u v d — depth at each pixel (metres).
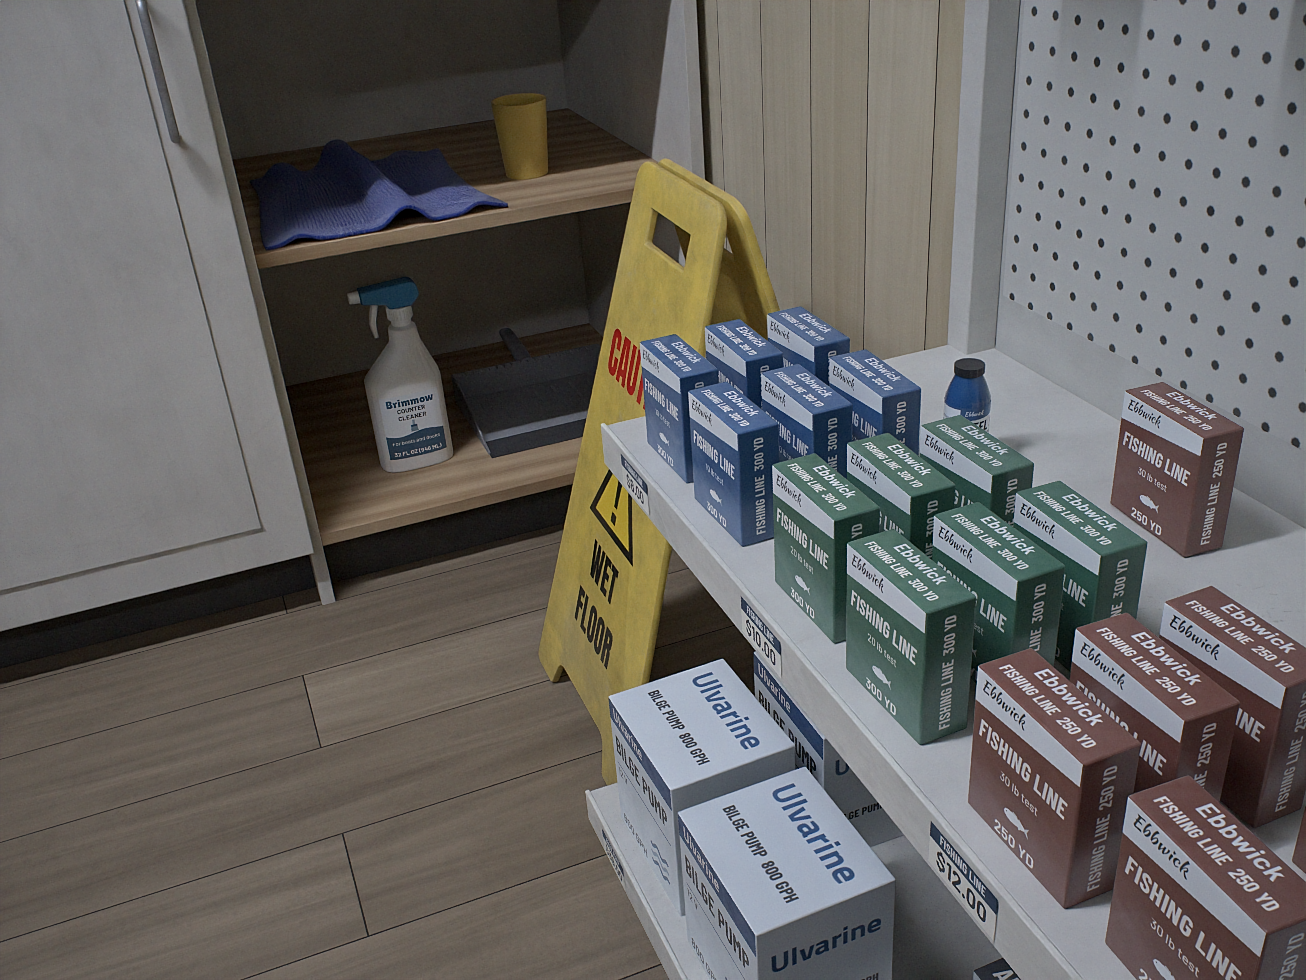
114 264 1.391
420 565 1.777
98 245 1.376
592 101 1.935
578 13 1.897
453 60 1.960
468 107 2.001
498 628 1.631
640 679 1.275
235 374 1.499
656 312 1.240
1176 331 0.874
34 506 1.475
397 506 1.709
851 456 0.766
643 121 1.749
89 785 1.416
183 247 1.411
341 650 1.611
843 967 0.894
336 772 1.409
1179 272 0.858
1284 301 0.780
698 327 1.155
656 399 0.924
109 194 1.358
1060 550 0.676
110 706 1.540
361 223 1.551
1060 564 0.638
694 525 0.859
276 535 1.611
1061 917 0.550
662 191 1.227
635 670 1.286
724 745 1.005
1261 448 0.827
